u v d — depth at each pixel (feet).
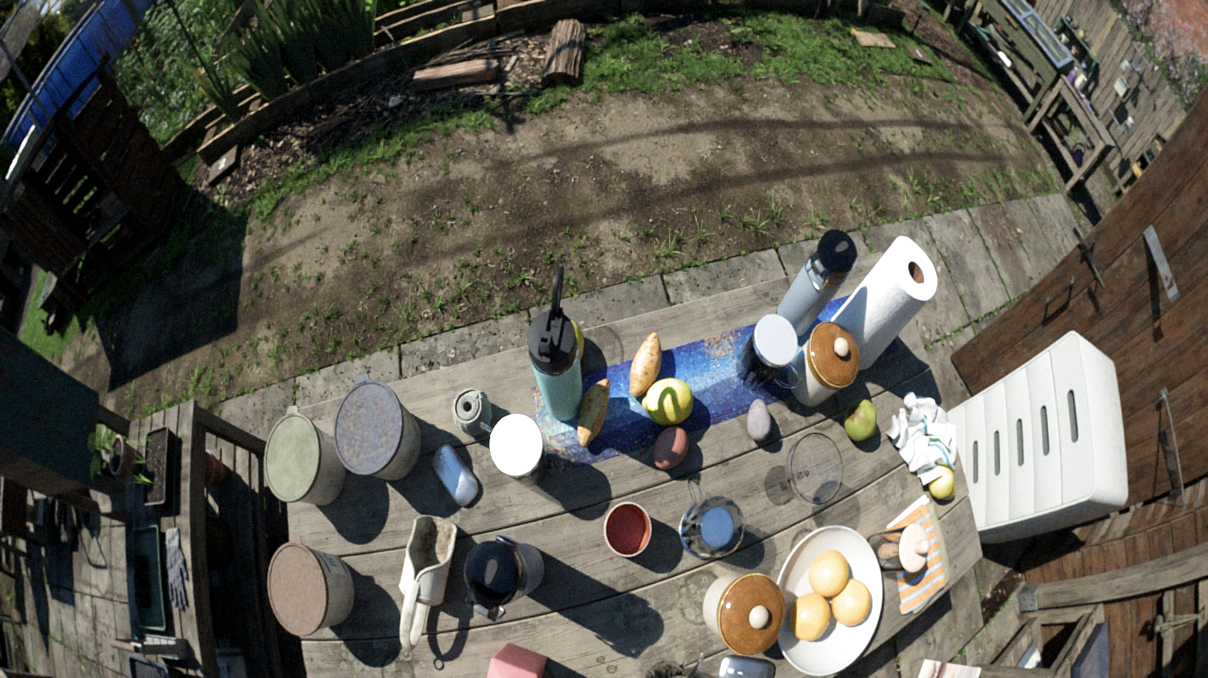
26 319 6.170
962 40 10.325
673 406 2.465
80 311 6.003
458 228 6.378
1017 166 7.665
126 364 5.503
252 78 6.930
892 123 7.652
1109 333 2.445
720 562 2.341
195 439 3.164
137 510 2.669
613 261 6.124
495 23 8.076
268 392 5.370
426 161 6.950
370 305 5.917
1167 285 1.351
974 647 3.770
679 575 2.329
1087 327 2.794
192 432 3.087
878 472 2.493
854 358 2.325
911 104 8.021
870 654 4.025
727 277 6.025
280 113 7.683
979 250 6.389
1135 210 1.687
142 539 2.551
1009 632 3.717
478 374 2.783
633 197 6.557
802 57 8.162
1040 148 8.319
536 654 2.112
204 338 5.728
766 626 1.801
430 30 8.141
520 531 2.423
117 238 6.357
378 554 2.335
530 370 2.793
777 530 2.396
